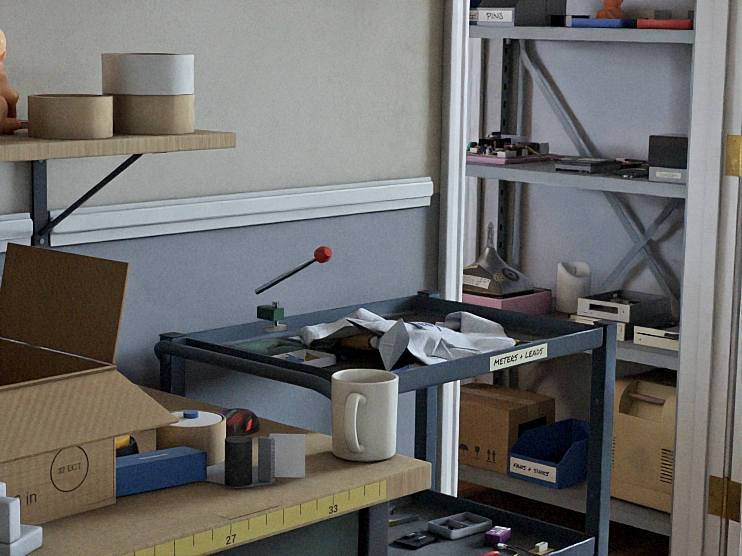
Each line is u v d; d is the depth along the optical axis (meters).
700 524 3.615
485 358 2.223
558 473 4.030
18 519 1.516
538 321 2.512
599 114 4.367
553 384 4.573
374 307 2.609
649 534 4.172
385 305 2.627
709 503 3.604
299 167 2.506
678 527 3.670
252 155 2.430
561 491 4.021
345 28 2.542
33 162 2.134
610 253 4.390
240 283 2.444
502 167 4.021
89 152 1.838
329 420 2.624
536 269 4.572
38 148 1.786
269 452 1.777
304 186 2.518
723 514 3.574
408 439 2.774
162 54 2.007
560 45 4.433
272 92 2.445
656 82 4.231
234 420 1.976
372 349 2.256
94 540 1.583
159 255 2.321
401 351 2.145
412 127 2.686
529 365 4.626
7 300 1.810
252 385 2.488
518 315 2.538
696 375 3.594
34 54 2.125
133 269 2.290
